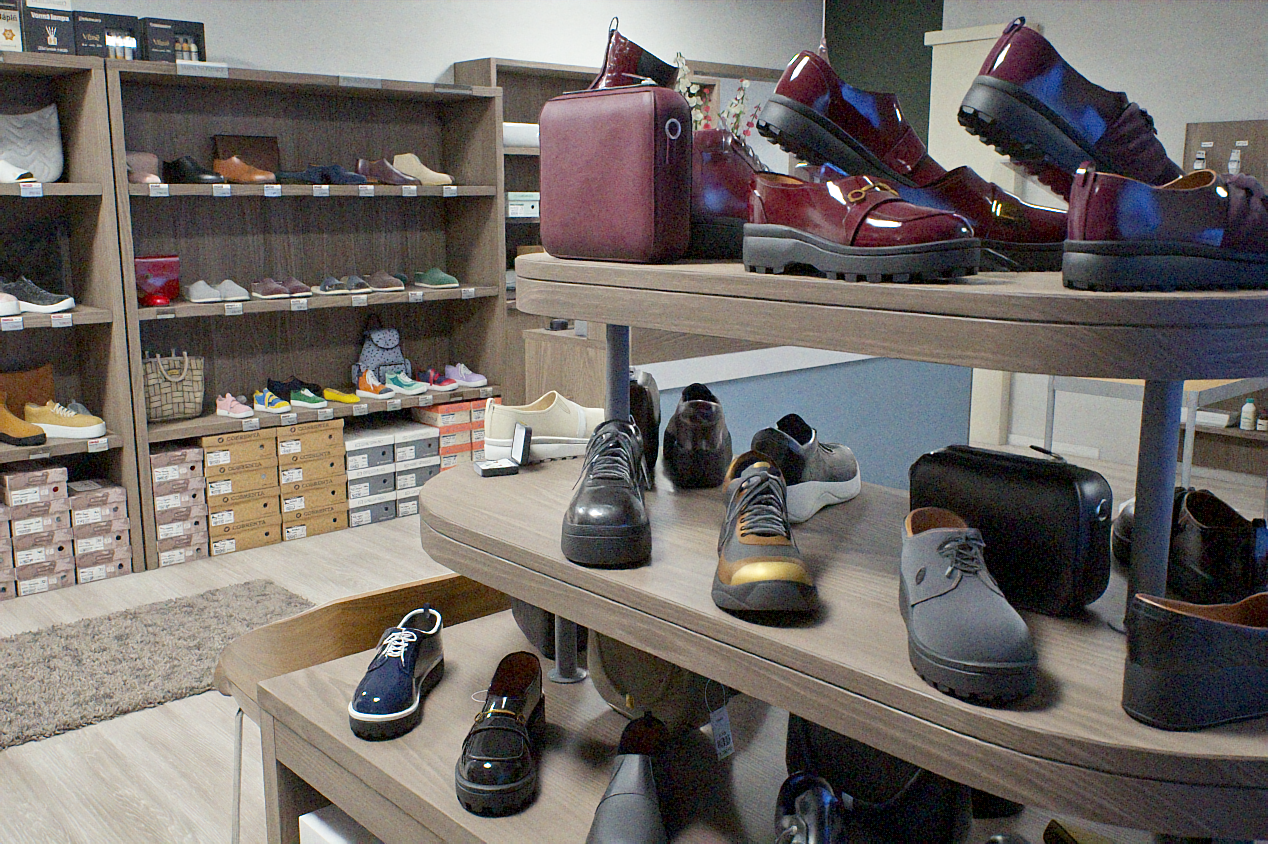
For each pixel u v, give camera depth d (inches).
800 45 281.69
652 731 55.96
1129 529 49.92
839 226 41.93
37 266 168.98
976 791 54.06
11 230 170.49
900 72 272.10
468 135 210.88
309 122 199.07
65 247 175.76
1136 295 35.60
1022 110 41.04
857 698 39.24
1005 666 35.68
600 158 52.16
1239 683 34.78
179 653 140.54
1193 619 33.95
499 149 205.67
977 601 37.94
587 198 53.06
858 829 52.77
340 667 70.91
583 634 72.01
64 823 103.89
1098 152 42.08
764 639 42.11
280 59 195.33
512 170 229.35
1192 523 45.48
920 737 37.50
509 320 219.81
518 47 227.03
